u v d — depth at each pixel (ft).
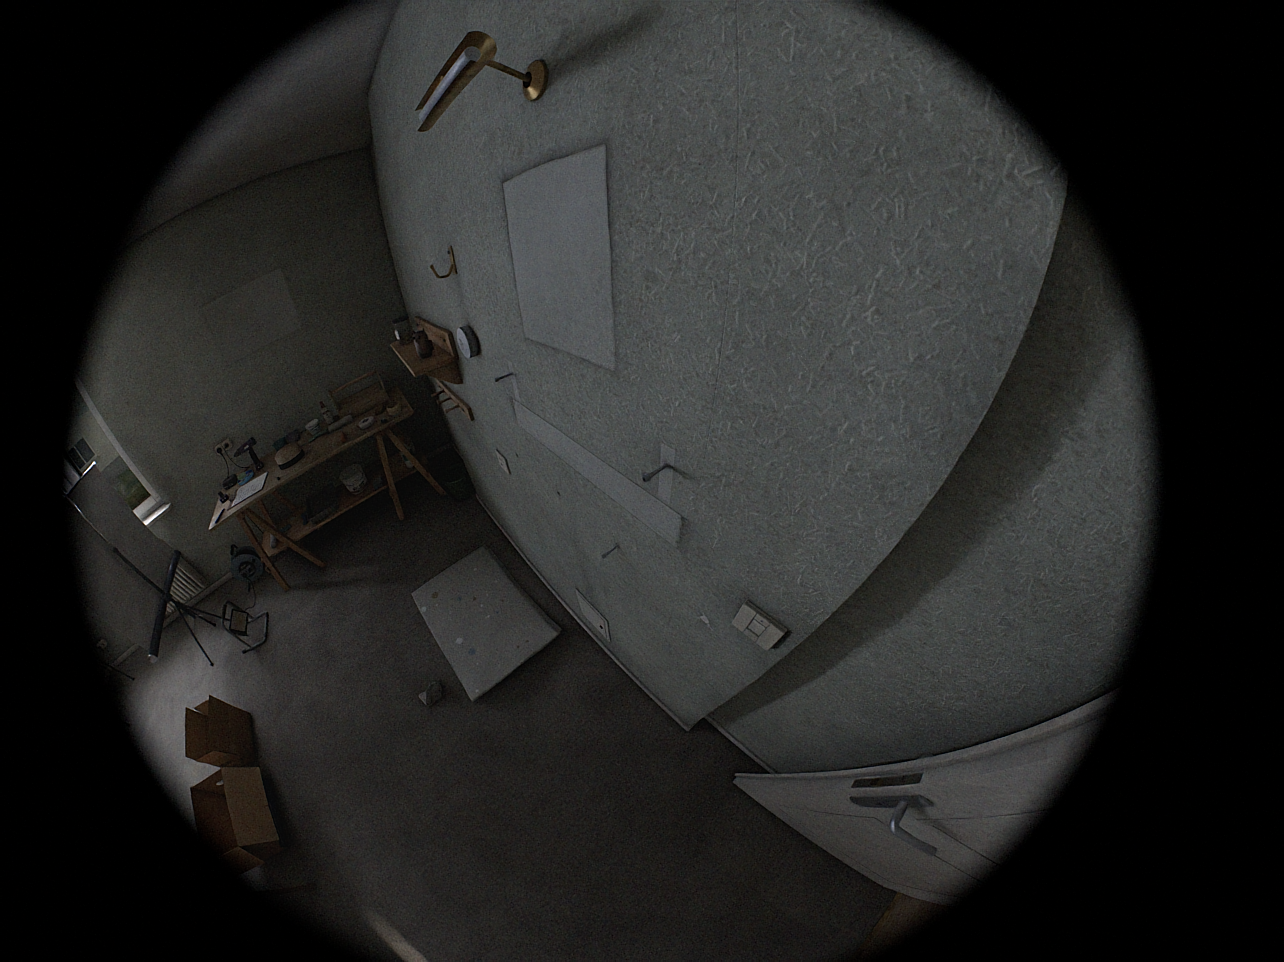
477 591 5.822
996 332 0.394
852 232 0.540
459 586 5.889
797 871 2.164
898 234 0.463
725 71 0.457
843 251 0.583
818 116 0.412
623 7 0.422
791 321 0.791
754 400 1.024
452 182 1.706
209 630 4.305
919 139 0.299
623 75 0.619
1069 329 0.336
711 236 0.820
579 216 1.139
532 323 1.854
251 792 1.913
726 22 0.343
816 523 1.044
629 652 3.975
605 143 0.843
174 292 2.509
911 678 1.213
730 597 1.667
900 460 0.717
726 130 0.580
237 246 3.143
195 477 4.225
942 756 0.779
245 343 4.220
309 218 3.950
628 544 2.325
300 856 1.760
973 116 0.182
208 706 2.397
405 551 6.553
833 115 0.389
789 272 0.718
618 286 1.210
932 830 0.766
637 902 2.145
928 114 0.247
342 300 5.424
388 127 2.062
